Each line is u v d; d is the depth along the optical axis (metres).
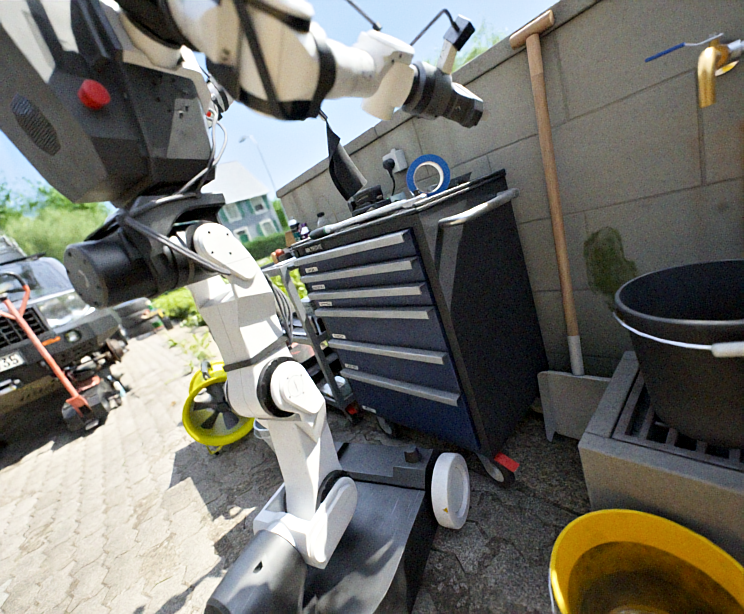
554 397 1.139
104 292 0.535
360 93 0.532
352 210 1.378
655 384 0.633
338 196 1.716
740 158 0.727
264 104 0.438
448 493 0.918
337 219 1.805
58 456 2.635
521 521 0.942
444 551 0.938
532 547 0.870
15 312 2.625
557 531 0.887
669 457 0.597
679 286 0.702
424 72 0.608
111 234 0.561
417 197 0.830
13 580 1.459
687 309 0.707
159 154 0.584
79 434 2.956
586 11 0.793
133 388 3.804
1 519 2.006
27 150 0.573
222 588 0.663
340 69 0.455
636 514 0.622
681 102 0.751
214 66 0.429
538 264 1.138
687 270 0.689
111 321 3.318
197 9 0.397
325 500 0.810
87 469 2.236
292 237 2.052
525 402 1.105
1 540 1.793
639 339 0.616
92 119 0.511
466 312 0.897
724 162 0.745
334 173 1.225
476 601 0.805
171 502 1.579
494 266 0.990
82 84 0.508
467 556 0.904
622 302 0.676
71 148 0.532
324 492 0.835
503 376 1.016
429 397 0.999
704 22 0.683
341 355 1.341
